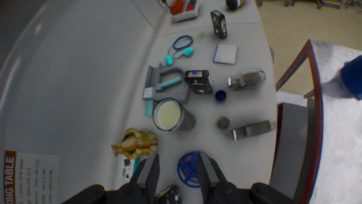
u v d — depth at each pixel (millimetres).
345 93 176
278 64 982
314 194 157
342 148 149
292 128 604
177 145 303
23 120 120
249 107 252
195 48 386
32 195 103
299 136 561
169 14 569
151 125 362
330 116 199
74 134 247
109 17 298
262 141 215
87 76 277
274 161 609
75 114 251
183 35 424
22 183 91
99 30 280
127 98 440
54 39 166
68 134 230
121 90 408
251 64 280
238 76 288
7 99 86
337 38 609
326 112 211
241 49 307
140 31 449
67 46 203
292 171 511
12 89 95
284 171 540
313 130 650
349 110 158
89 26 246
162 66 417
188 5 435
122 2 324
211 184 50
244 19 335
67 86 224
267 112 228
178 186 262
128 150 265
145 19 460
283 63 956
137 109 414
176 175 275
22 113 118
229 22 360
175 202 215
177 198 229
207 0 471
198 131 291
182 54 383
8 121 87
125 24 368
